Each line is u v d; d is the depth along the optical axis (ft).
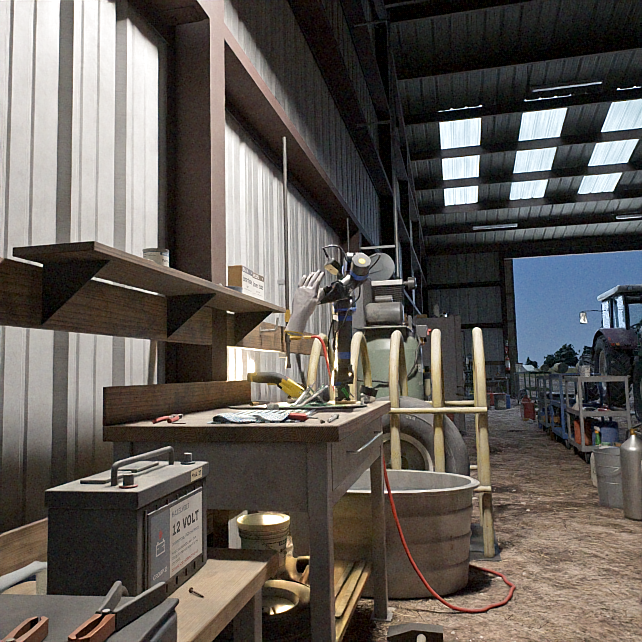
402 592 8.210
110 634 2.222
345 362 7.512
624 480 12.341
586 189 53.289
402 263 43.325
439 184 52.165
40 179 5.471
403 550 8.226
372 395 7.413
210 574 3.960
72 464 5.762
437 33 35.488
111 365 6.456
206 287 5.837
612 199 53.165
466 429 31.351
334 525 8.472
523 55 36.854
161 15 7.821
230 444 4.864
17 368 5.079
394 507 7.990
